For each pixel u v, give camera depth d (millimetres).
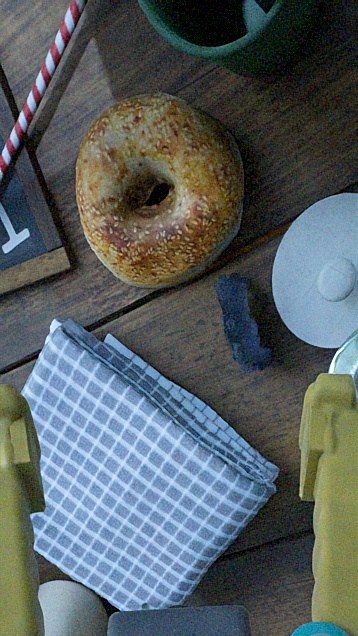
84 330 446
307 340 411
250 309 419
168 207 379
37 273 429
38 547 456
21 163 402
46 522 451
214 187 366
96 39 375
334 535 202
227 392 448
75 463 431
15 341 465
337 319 402
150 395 415
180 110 354
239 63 306
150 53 372
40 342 461
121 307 437
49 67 372
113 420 409
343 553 198
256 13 351
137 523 436
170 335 438
